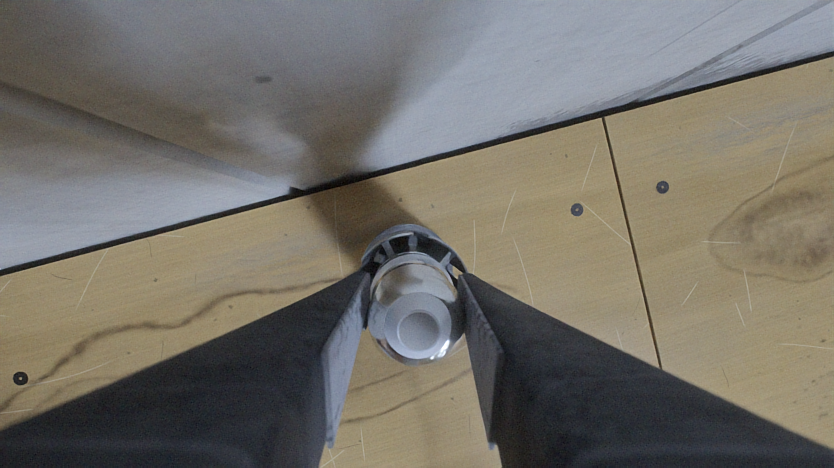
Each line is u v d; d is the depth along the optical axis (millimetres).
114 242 191
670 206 196
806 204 201
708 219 197
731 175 197
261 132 88
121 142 73
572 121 206
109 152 76
